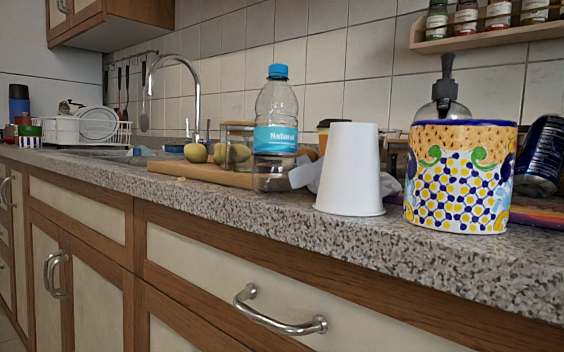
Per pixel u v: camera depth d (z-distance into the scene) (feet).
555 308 0.750
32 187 4.159
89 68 7.108
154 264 2.135
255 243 1.492
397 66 3.091
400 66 3.073
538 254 0.835
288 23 3.919
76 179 3.011
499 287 0.820
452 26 2.724
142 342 2.291
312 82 3.734
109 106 7.307
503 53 2.547
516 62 2.501
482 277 0.843
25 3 6.277
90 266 2.886
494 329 0.892
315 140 3.747
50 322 3.918
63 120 4.740
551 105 2.375
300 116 3.870
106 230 2.668
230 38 4.609
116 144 5.176
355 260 1.082
